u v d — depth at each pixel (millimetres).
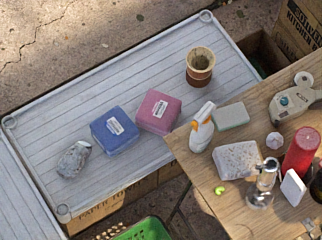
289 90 2483
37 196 2570
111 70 2852
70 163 2620
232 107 2467
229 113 2458
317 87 2532
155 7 3515
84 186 2669
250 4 3530
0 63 3383
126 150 2726
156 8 3513
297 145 2193
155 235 2957
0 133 2689
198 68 2842
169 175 3118
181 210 3129
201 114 2235
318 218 2352
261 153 2434
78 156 2642
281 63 3255
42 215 2556
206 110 2244
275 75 2547
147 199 3145
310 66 2563
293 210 2361
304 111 2486
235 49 2887
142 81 2837
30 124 2759
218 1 3540
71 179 2678
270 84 2533
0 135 2653
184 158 2422
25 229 2536
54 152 2717
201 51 2761
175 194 3156
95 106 2792
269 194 2339
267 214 2354
